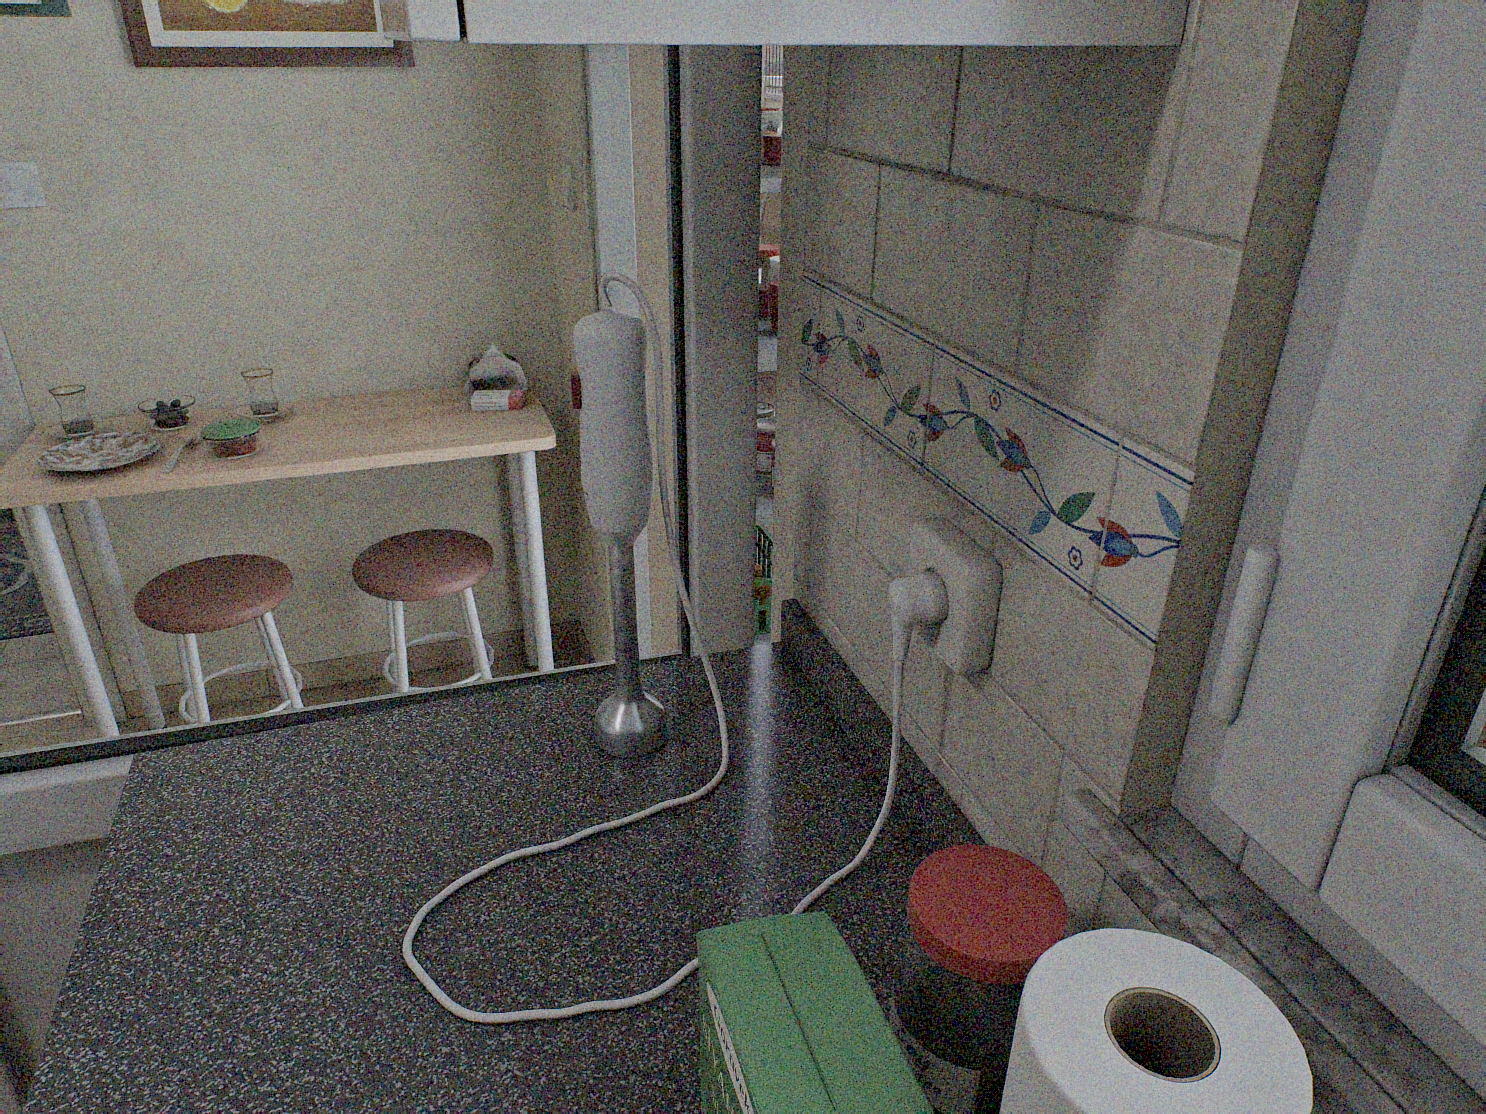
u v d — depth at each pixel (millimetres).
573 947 704
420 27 360
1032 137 565
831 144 815
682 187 958
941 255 676
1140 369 508
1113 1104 361
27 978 1125
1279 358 466
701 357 1008
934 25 415
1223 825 542
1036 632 630
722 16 388
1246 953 490
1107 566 554
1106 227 518
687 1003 664
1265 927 504
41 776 1018
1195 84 449
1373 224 388
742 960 484
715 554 1110
